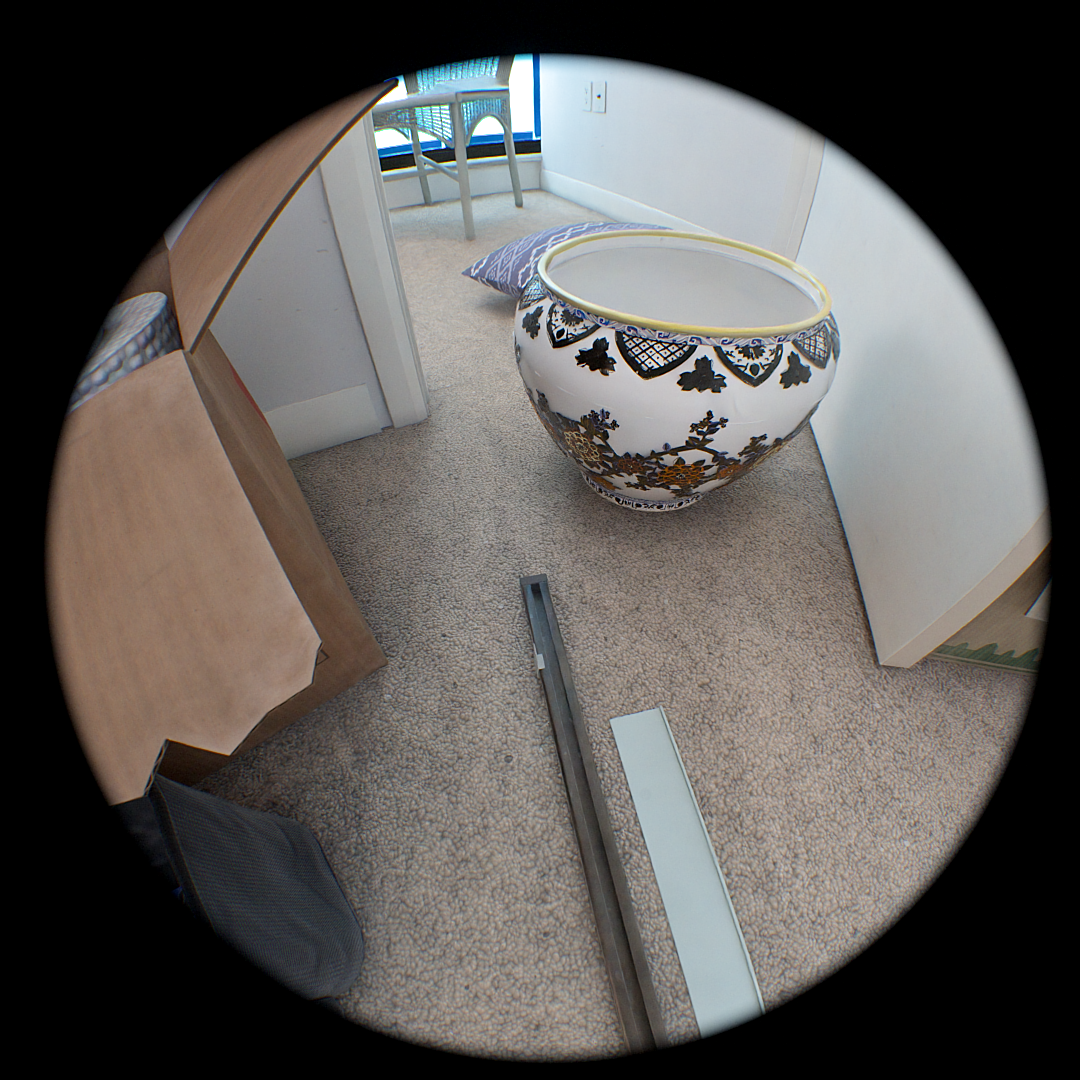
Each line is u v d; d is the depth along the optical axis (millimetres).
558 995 277
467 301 1001
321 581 318
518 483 608
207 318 180
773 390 354
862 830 337
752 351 342
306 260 480
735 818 351
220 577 141
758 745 389
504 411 714
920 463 392
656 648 451
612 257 541
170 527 144
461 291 1043
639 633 462
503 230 1393
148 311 294
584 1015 267
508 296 1015
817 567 513
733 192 1004
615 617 475
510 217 1508
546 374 405
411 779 375
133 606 131
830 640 452
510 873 330
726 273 539
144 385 164
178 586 137
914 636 373
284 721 391
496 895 321
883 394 467
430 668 441
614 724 402
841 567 512
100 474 145
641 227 904
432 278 1110
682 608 481
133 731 117
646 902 316
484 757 387
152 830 238
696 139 1021
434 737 398
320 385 601
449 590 499
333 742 394
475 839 346
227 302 472
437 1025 260
